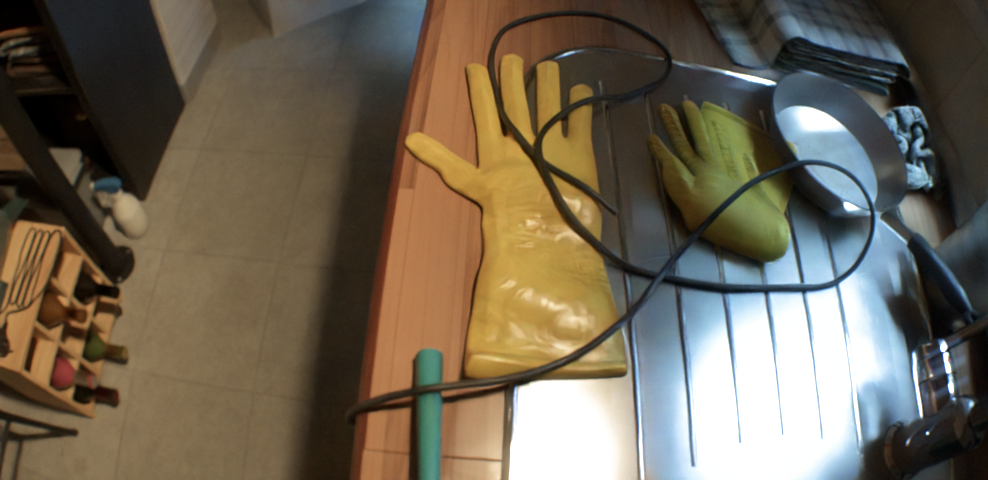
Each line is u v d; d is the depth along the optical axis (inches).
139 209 51.16
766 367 15.96
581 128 18.81
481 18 21.78
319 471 45.35
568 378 15.00
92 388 41.79
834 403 15.61
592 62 21.14
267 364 49.18
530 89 19.99
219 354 48.85
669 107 20.04
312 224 56.59
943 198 21.14
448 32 21.15
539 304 15.30
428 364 14.27
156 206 55.14
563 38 21.77
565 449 14.22
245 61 66.50
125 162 49.62
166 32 52.63
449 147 18.44
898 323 17.35
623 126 19.71
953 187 20.93
